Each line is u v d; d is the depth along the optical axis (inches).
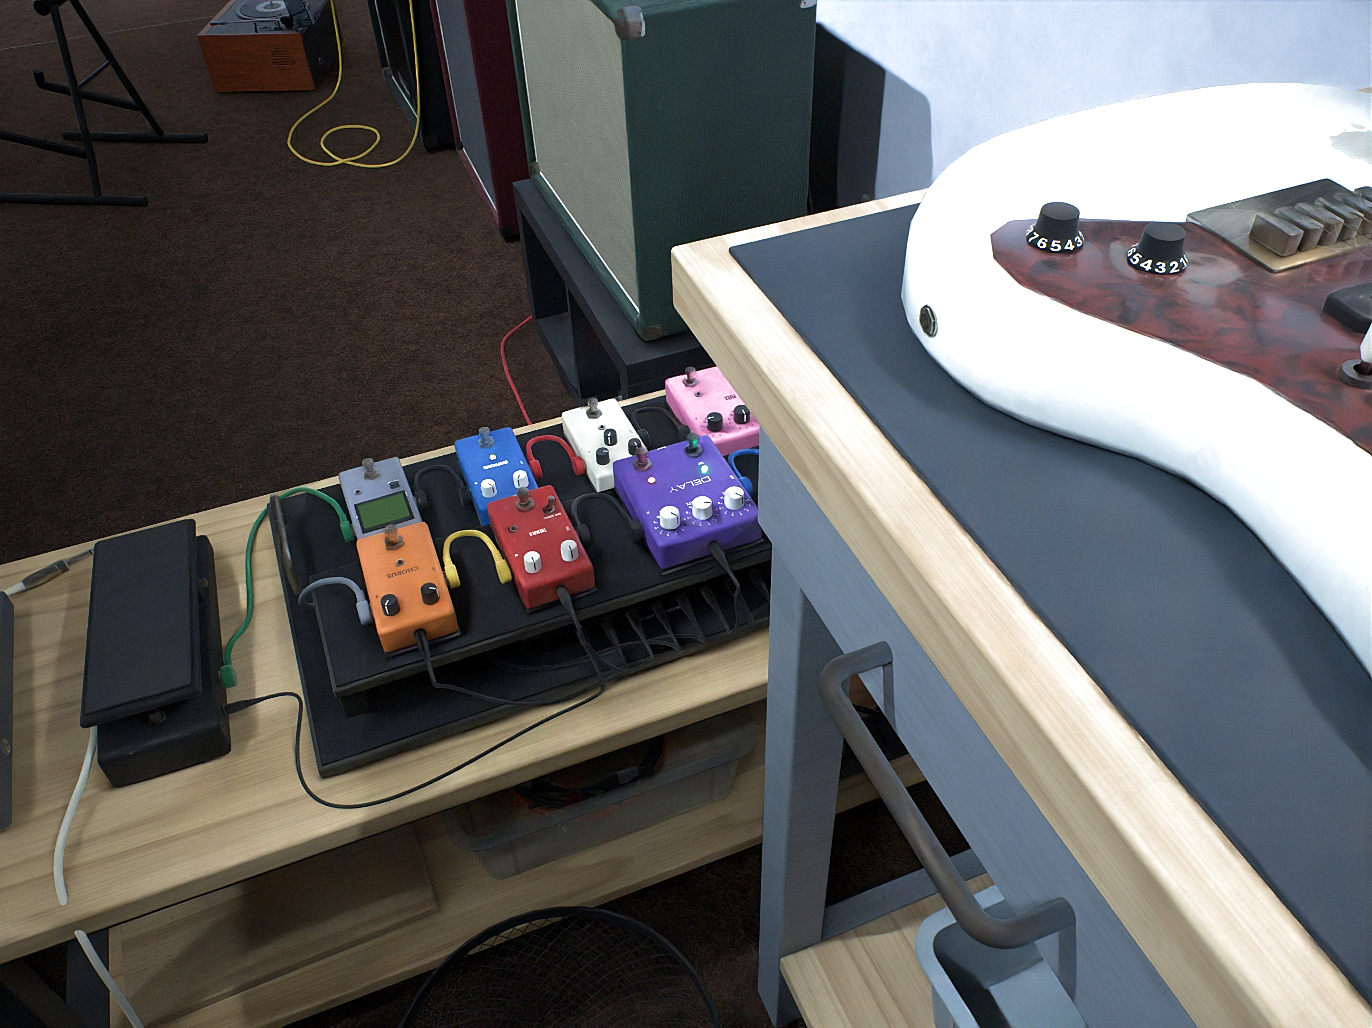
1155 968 13.09
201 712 34.58
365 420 76.56
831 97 65.50
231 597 40.35
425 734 34.78
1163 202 19.72
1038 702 14.23
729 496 36.08
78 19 137.21
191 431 76.25
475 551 37.34
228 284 90.25
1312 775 13.15
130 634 35.23
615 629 37.43
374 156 106.66
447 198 99.95
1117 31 42.57
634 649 36.92
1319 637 14.67
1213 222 18.84
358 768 34.80
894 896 43.34
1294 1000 11.40
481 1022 46.41
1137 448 16.98
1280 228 17.83
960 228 19.27
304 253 93.54
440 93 103.28
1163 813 13.01
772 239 22.68
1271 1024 11.32
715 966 47.85
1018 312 17.31
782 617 29.18
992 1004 39.25
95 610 36.24
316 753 34.38
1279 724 13.69
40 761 35.36
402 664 33.86
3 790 33.46
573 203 68.47
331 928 43.62
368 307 87.08
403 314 86.20
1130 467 17.24
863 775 48.67
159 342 84.38
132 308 88.02
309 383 79.92
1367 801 12.87
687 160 54.53
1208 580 15.47
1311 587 14.78
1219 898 12.23
